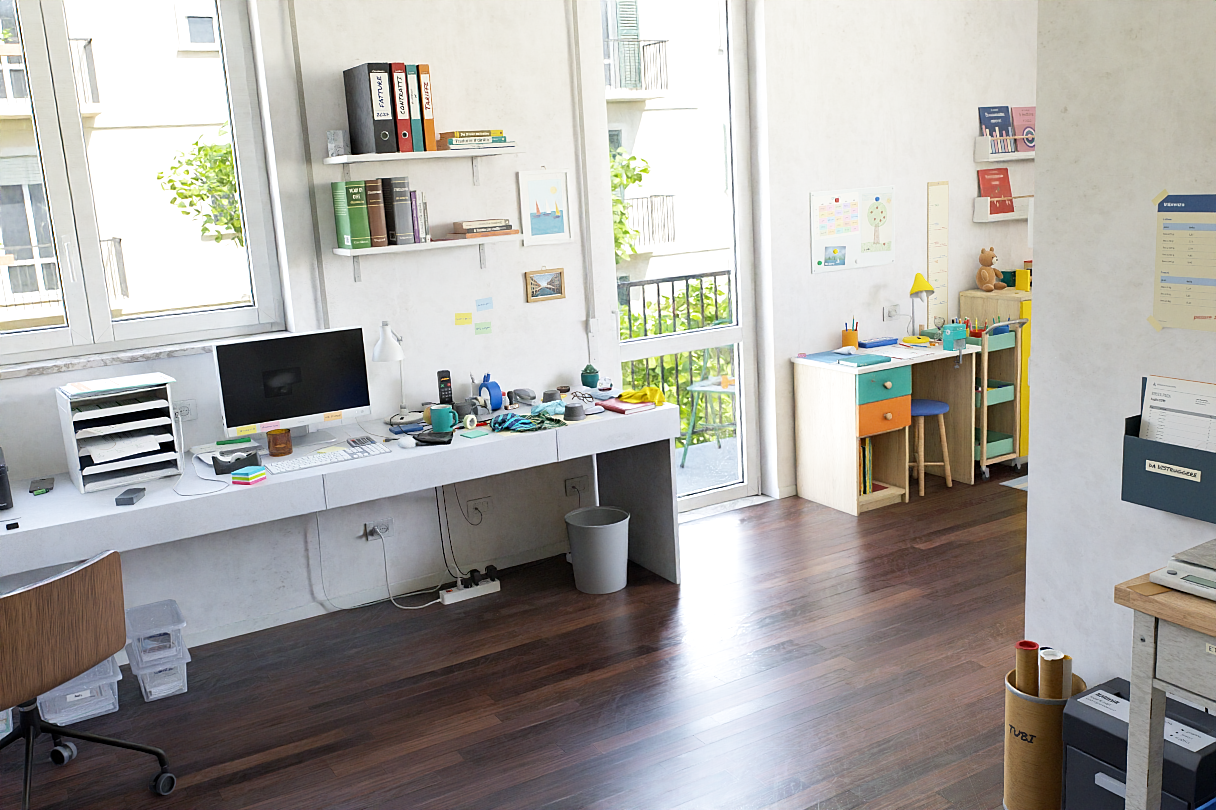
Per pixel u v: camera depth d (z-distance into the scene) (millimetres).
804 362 5402
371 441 4014
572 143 4721
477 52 4446
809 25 5258
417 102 4074
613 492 4898
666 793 3047
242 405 3997
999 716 3347
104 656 3076
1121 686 2646
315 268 4248
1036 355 2827
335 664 3992
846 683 3613
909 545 4831
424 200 4215
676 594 4444
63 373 3860
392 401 4486
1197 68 2353
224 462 3758
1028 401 5813
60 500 3546
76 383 3754
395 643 4141
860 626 4039
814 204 5424
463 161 4485
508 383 4739
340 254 4188
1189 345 2465
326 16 4128
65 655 2939
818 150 5399
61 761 3398
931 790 2984
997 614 4070
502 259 4637
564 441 4125
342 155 4149
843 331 5557
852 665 3737
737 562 4754
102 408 3711
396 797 3110
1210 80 2333
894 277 5779
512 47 4518
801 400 5483
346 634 4251
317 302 4272
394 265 4405
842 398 5218
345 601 4503
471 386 4653
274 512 3612
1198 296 2428
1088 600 2805
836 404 5261
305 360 4083
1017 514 5146
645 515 4683
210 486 3603
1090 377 2699
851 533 5028
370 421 4428
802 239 5432
